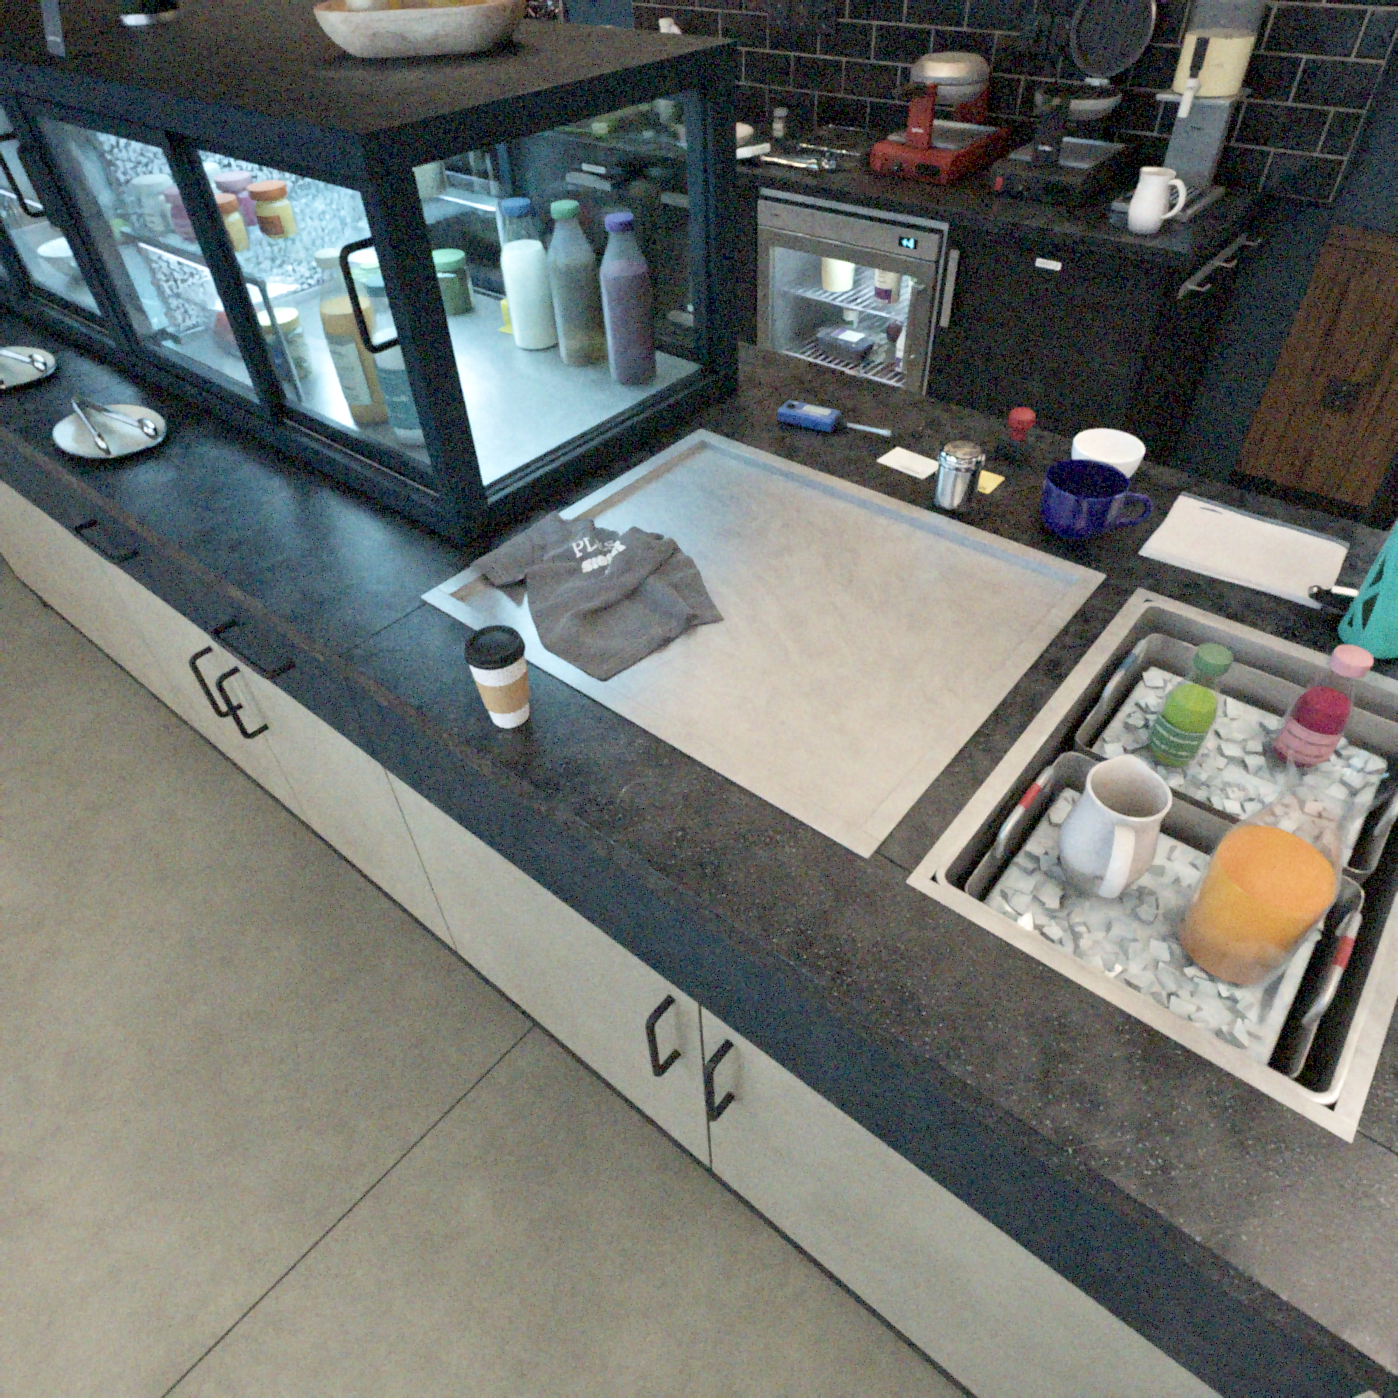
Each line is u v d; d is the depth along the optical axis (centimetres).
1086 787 85.6
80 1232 150.1
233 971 184.1
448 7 122.6
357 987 180.6
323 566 128.0
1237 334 270.9
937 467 130.7
